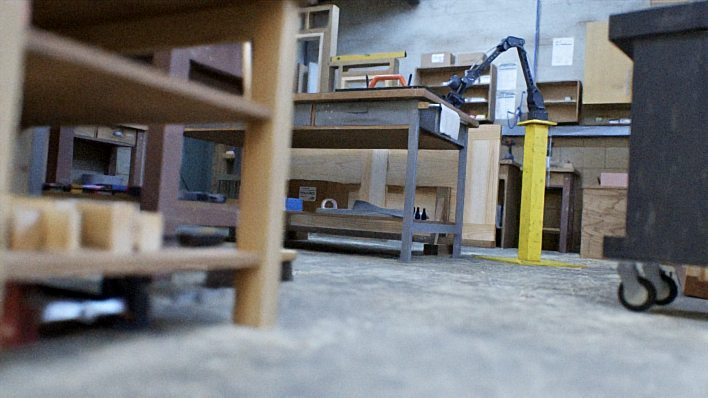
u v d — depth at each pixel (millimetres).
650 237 1574
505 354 969
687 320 1525
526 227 3732
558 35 6485
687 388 819
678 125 1550
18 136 1408
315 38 6043
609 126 6086
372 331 1091
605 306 1714
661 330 1330
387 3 7496
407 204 2967
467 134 3711
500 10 6808
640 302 1616
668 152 1561
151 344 865
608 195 4901
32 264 663
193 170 6286
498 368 869
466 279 2283
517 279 2441
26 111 1162
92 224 890
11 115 624
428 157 4157
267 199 1043
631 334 1249
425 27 7231
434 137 3316
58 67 747
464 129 3679
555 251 6278
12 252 747
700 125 1516
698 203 1505
